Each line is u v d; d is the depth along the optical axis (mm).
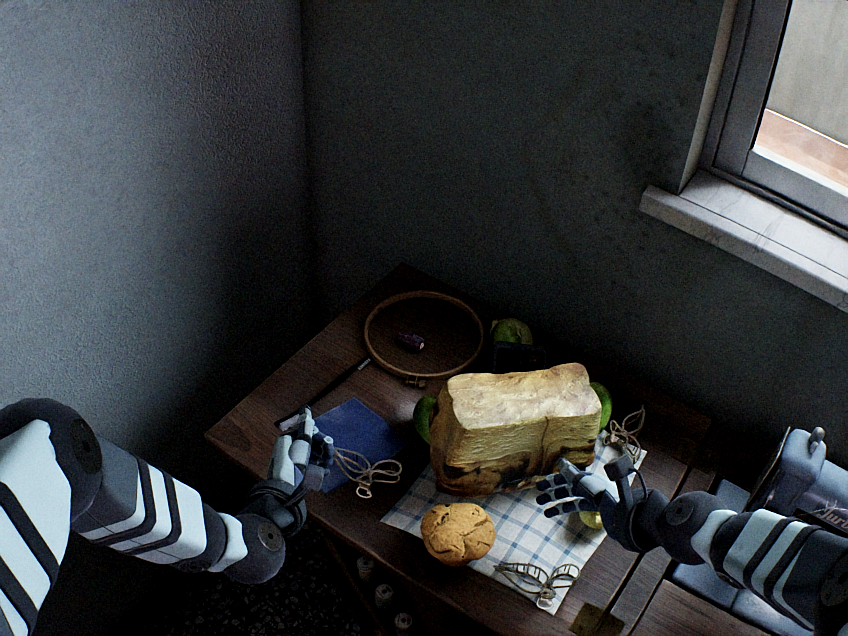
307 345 1128
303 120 1303
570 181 1047
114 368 1168
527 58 971
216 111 1115
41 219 921
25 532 374
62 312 1023
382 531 911
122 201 1036
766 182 955
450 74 1063
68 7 802
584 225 1075
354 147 1270
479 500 947
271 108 1218
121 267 1091
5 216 866
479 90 1050
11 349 963
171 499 593
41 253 945
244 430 1012
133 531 539
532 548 898
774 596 467
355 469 974
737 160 965
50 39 804
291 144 1306
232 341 1416
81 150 930
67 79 856
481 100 1058
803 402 994
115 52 901
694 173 1000
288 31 1161
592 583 863
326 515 924
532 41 951
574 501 850
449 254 1280
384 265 1400
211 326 1343
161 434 1346
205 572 1648
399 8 1045
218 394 1450
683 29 812
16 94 799
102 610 1395
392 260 1378
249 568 687
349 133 1258
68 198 947
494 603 844
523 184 1101
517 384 891
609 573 872
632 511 707
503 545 901
